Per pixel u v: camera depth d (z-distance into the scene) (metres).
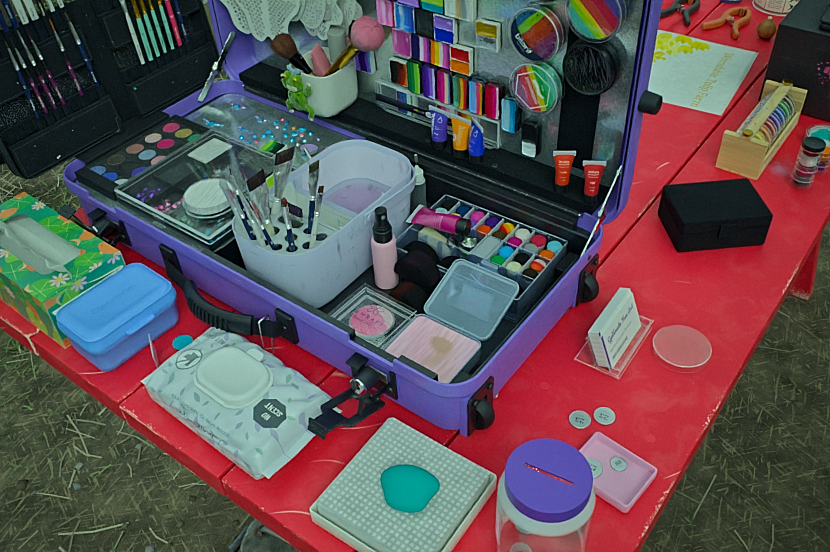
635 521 0.791
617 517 0.795
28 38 1.049
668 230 1.110
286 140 1.188
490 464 0.848
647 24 0.811
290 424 0.846
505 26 0.974
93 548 1.602
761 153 1.174
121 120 1.196
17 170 1.074
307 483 0.839
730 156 1.208
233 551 1.271
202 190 1.029
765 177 1.208
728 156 1.210
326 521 0.781
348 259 0.995
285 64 1.277
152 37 1.180
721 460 1.696
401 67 1.111
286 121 1.229
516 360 0.908
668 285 1.041
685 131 1.311
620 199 0.953
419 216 1.054
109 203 1.088
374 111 1.180
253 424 0.838
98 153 1.144
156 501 1.678
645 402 0.900
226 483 0.845
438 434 0.879
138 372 0.965
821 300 2.039
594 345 0.922
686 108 1.364
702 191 1.103
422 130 1.136
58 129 1.104
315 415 0.864
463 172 1.086
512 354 0.887
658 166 1.240
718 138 1.292
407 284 0.979
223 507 1.661
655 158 1.257
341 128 1.196
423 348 0.914
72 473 1.738
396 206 1.038
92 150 1.150
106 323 0.940
